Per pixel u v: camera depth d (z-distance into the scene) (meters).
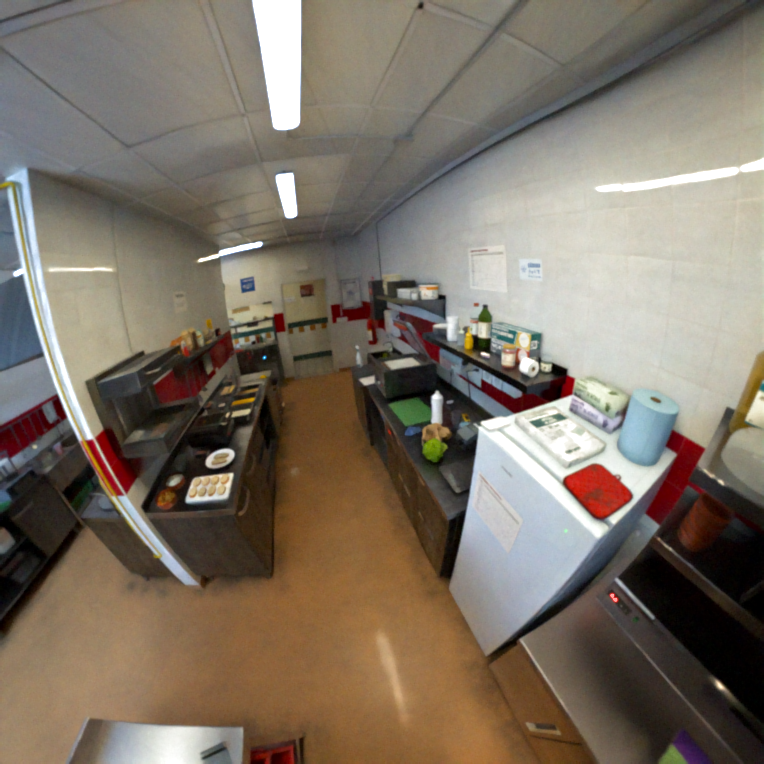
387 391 2.389
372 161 1.542
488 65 0.476
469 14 0.277
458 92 0.681
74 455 1.748
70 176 0.487
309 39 0.364
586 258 0.861
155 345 1.660
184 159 0.869
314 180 1.792
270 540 1.802
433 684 0.856
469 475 1.402
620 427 0.775
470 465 1.479
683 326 0.499
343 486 2.658
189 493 1.316
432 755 0.478
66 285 0.665
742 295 0.282
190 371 2.315
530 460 0.734
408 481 1.873
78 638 0.646
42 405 1.644
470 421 1.971
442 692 0.799
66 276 0.656
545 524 0.618
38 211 0.415
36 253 0.462
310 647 1.118
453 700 0.741
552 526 0.588
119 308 1.162
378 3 0.261
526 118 0.780
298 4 0.225
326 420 3.985
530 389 1.096
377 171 1.729
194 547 1.302
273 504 2.420
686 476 0.508
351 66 0.521
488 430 0.909
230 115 0.664
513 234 1.267
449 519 1.206
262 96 0.605
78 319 0.779
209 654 0.923
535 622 0.773
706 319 0.409
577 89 0.467
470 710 0.666
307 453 3.233
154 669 0.698
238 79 0.465
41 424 1.591
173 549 1.267
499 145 1.051
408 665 0.996
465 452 1.636
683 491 0.512
